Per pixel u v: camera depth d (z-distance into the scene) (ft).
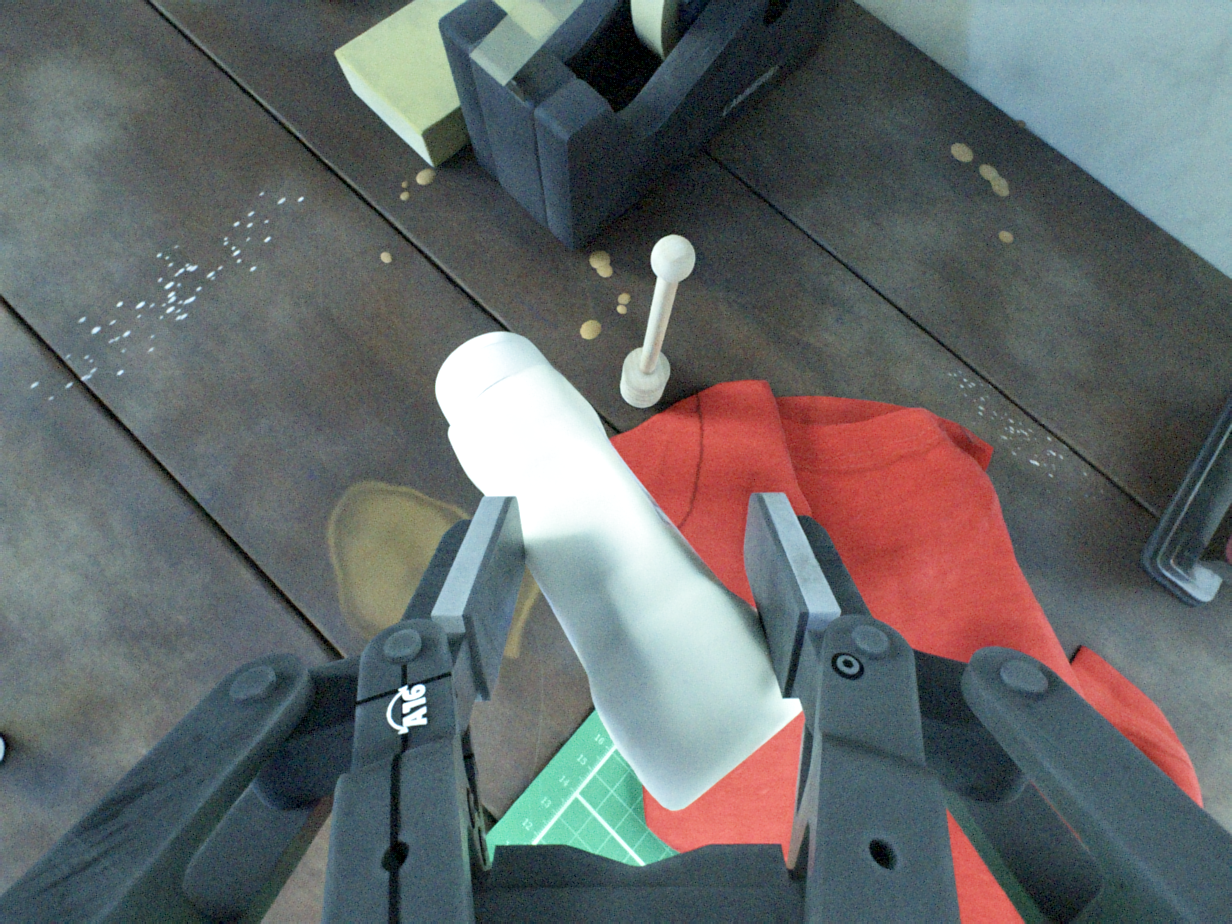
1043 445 0.830
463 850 0.165
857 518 0.731
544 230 0.858
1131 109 0.871
